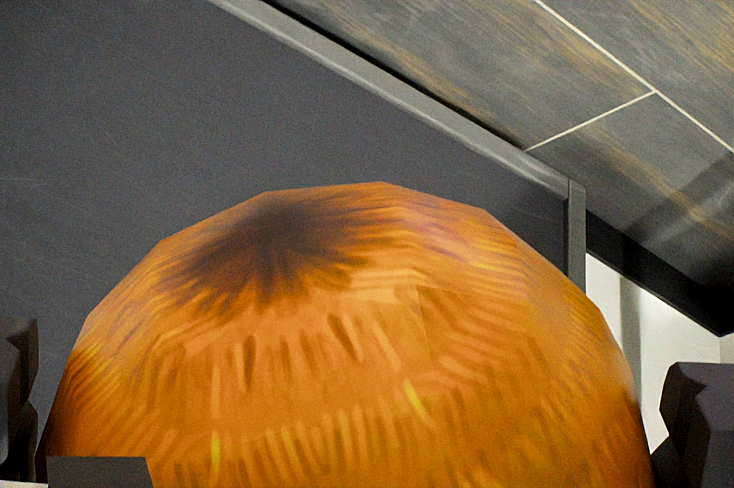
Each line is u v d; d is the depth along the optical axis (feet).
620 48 6.492
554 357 0.437
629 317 7.519
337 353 0.418
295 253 0.443
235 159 5.421
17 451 0.474
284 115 5.650
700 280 7.992
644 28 6.375
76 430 0.442
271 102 5.630
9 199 4.752
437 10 6.364
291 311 0.425
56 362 4.661
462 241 0.456
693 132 6.944
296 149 5.630
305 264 0.439
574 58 6.566
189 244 0.471
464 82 6.748
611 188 7.349
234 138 5.452
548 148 7.113
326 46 5.876
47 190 4.858
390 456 0.409
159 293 0.450
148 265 0.473
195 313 0.437
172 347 0.429
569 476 0.424
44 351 4.647
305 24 6.482
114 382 0.439
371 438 0.409
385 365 0.417
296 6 6.394
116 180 5.050
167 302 0.445
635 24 6.358
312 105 5.762
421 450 0.410
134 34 5.316
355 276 0.434
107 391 0.439
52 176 4.889
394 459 0.409
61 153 4.942
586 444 0.430
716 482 0.449
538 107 6.864
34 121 4.916
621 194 7.385
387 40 6.543
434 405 0.413
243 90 5.560
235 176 5.393
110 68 5.195
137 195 5.085
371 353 0.419
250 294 0.434
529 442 0.420
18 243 4.719
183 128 5.314
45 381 4.612
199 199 5.252
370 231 0.450
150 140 5.201
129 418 0.428
